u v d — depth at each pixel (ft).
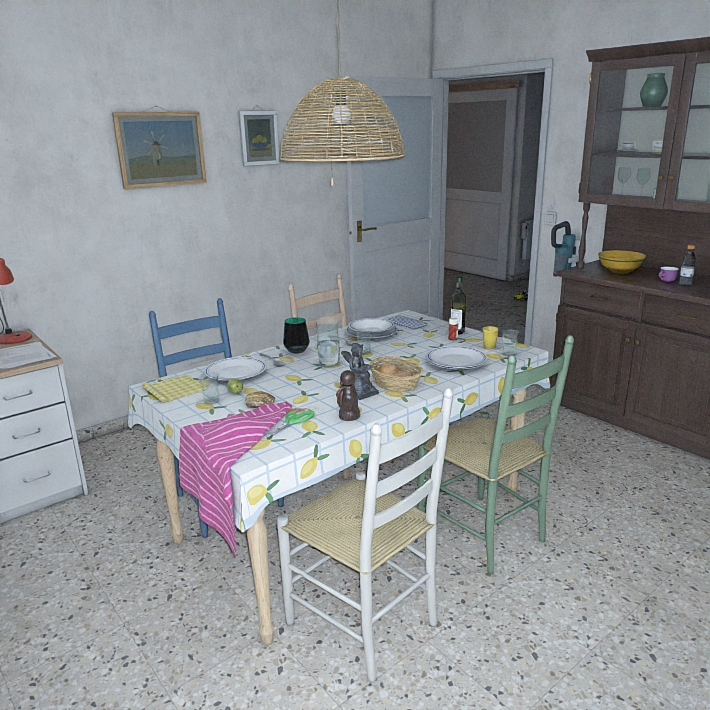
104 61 10.599
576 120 12.714
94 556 8.795
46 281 10.907
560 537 8.948
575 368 12.341
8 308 10.631
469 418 12.577
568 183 13.189
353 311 15.146
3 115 9.872
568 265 13.365
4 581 8.351
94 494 10.286
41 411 9.464
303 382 8.224
